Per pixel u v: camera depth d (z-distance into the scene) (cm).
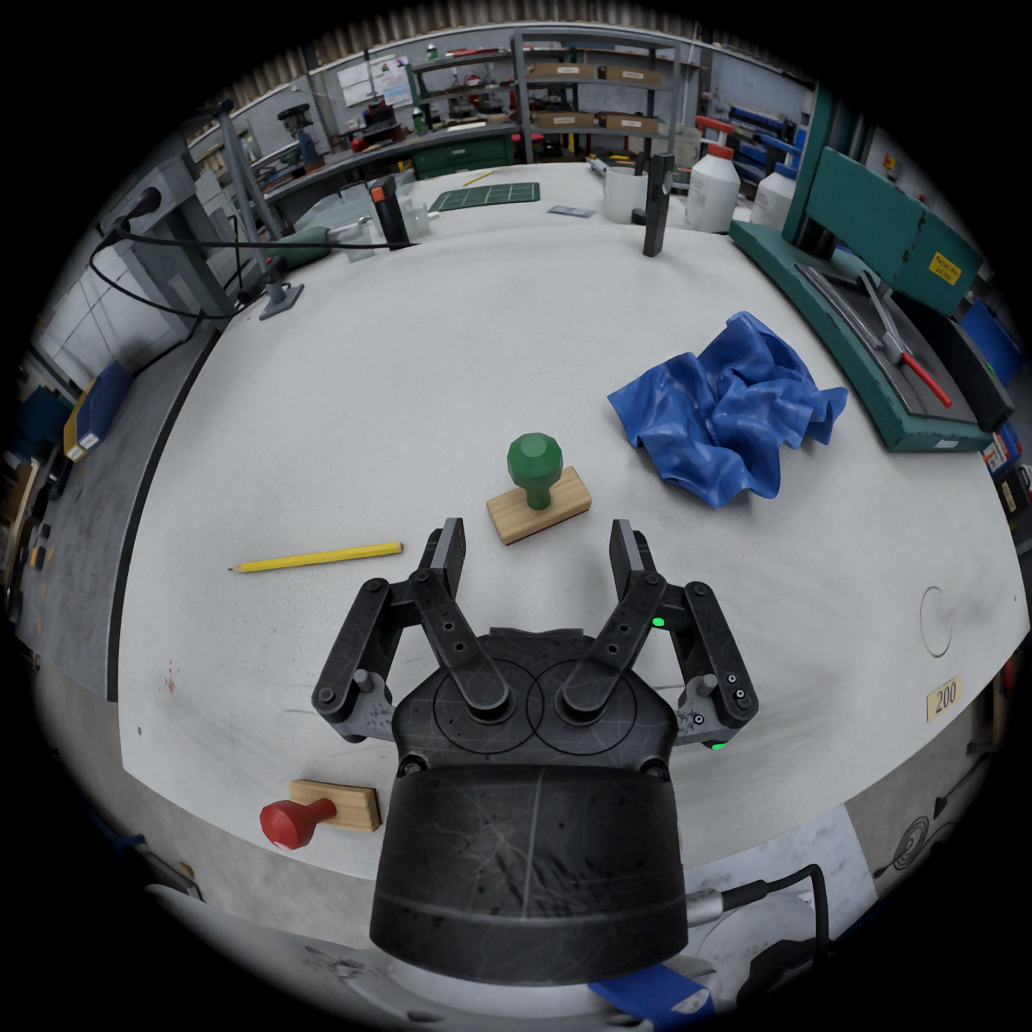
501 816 5.2
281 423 28.9
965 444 20.4
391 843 5.4
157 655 20.4
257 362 33.9
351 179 328.6
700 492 22.5
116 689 20.3
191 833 68.9
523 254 37.1
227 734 18.0
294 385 30.9
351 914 63.5
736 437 21.3
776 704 17.2
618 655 10.3
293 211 167.1
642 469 24.1
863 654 17.3
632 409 24.0
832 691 16.8
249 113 159.4
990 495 20.0
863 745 14.7
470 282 35.0
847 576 19.7
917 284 16.3
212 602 22.3
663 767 8.1
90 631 21.4
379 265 39.7
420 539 23.2
